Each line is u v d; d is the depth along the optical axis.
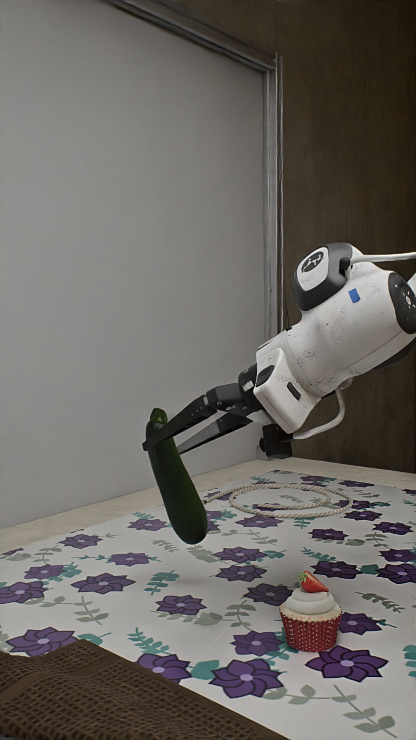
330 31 2.442
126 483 1.482
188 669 0.743
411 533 1.199
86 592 0.954
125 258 1.456
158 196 1.525
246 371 0.849
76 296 1.361
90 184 1.378
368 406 2.788
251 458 1.826
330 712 0.660
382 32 2.764
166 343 1.561
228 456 1.750
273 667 0.745
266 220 1.822
